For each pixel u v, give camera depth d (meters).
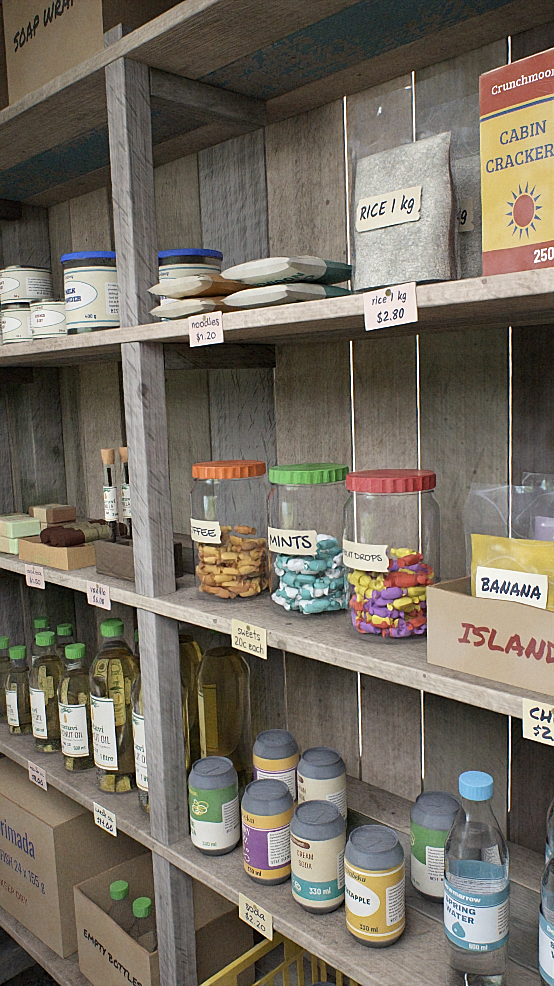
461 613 0.768
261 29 0.952
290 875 1.071
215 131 1.323
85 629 1.918
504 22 0.955
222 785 1.104
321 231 1.253
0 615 1.888
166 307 1.018
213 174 1.414
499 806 1.141
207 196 1.432
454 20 0.945
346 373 1.250
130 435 1.097
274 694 1.458
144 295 1.062
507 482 1.075
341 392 1.262
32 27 1.209
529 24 0.962
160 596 1.107
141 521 1.102
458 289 0.704
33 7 1.199
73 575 1.256
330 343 1.266
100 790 1.321
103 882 1.482
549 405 1.018
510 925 0.954
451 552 1.150
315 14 0.918
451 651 0.782
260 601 1.062
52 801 1.561
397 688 1.251
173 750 1.148
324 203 1.242
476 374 1.088
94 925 1.394
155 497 1.096
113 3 1.076
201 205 1.446
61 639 1.917
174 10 0.927
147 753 1.160
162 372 1.091
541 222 0.675
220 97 1.129
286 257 0.870
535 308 0.782
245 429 1.431
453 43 1.010
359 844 0.928
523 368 1.038
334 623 0.951
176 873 1.167
